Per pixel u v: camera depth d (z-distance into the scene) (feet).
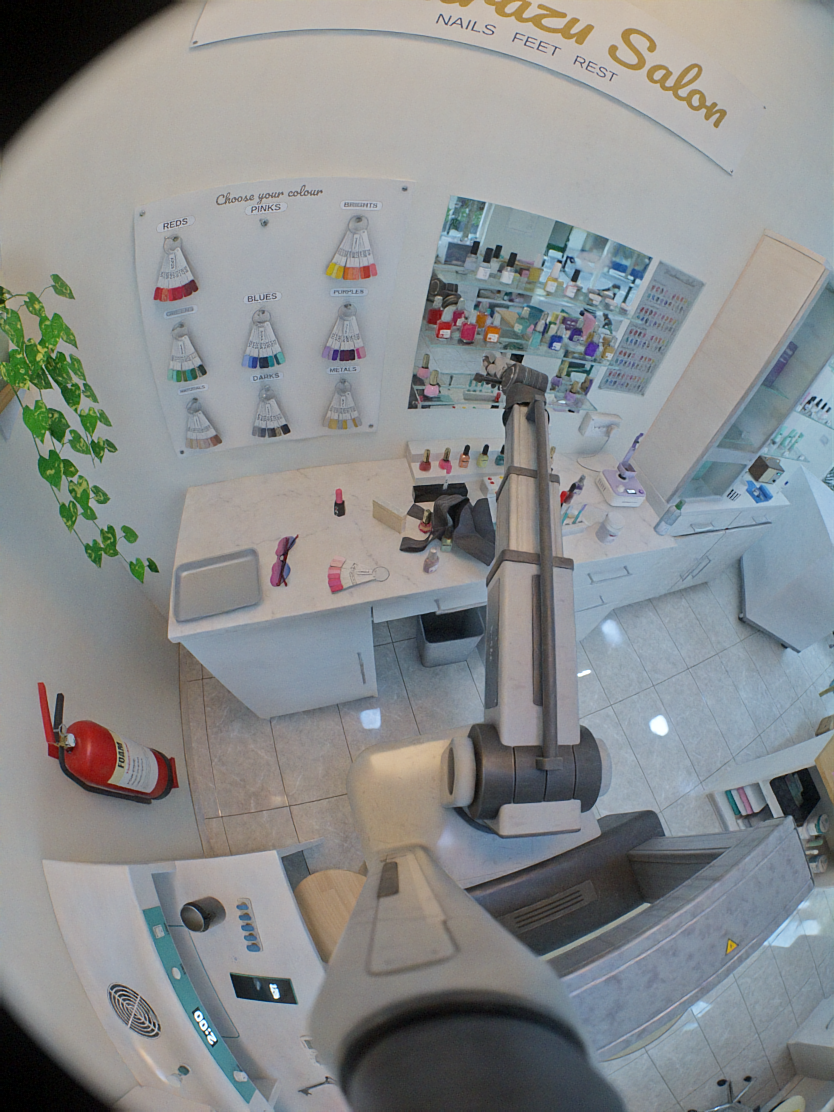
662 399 4.296
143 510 2.579
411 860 1.000
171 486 2.596
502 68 0.906
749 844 0.958
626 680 6.361
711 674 6.976
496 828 1.155
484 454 3.629
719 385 3.598
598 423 4.113
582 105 1.240
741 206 2.112
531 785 1.176
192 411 2.128
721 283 2.945
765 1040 2.350
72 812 1.105
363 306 2.206
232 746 3.931
